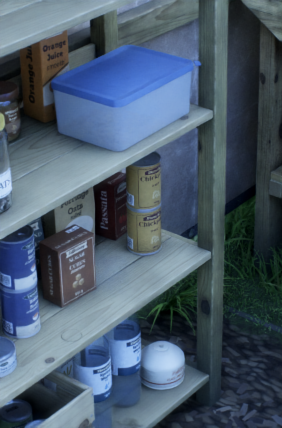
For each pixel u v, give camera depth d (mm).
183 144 3026
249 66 3181
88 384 2421
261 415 2695
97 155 2177
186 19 2781
